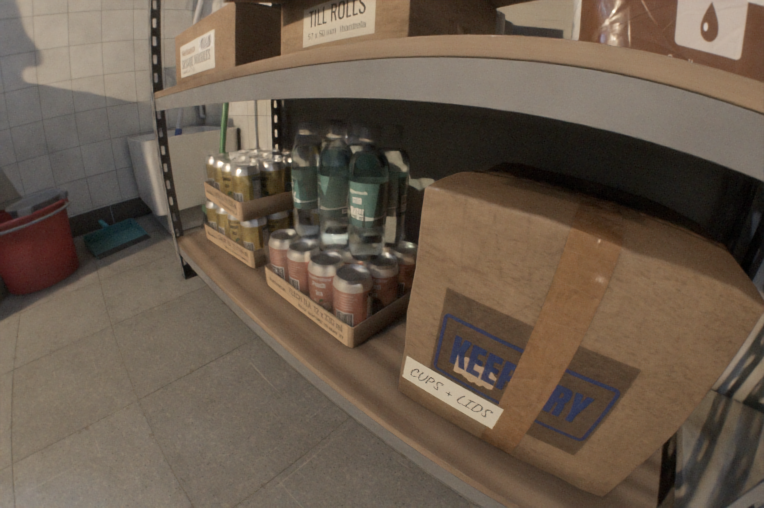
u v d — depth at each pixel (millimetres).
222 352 635
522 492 284
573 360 237
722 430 297
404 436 363
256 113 1090
